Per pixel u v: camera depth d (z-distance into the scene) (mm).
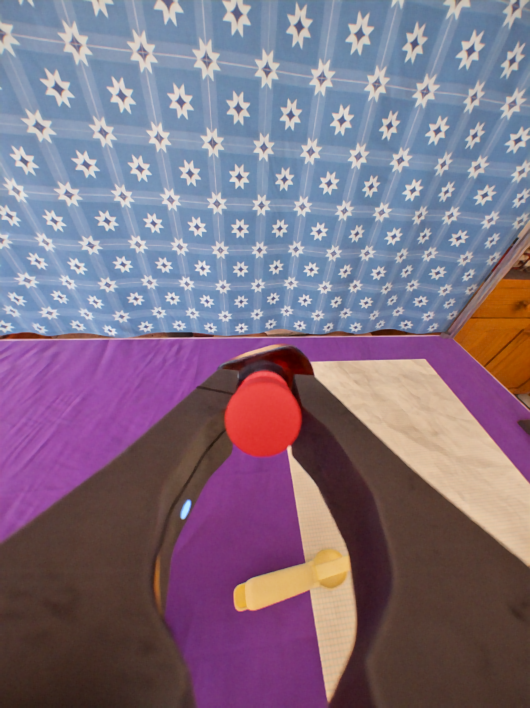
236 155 422
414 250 595
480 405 575
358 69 368
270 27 333
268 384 60
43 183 415
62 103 363
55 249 496
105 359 596
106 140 398
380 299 676
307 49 356
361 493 57
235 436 59
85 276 533
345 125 413
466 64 372
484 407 571
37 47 325
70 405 493
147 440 59
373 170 462
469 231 567
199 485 71
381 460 61
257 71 359
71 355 598
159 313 646
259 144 418
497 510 405
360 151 438
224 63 347
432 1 333
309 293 644
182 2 307
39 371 553
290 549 346
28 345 613
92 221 471
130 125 387
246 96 374
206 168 426
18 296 560
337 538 359
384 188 491
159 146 406
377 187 487
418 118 418
